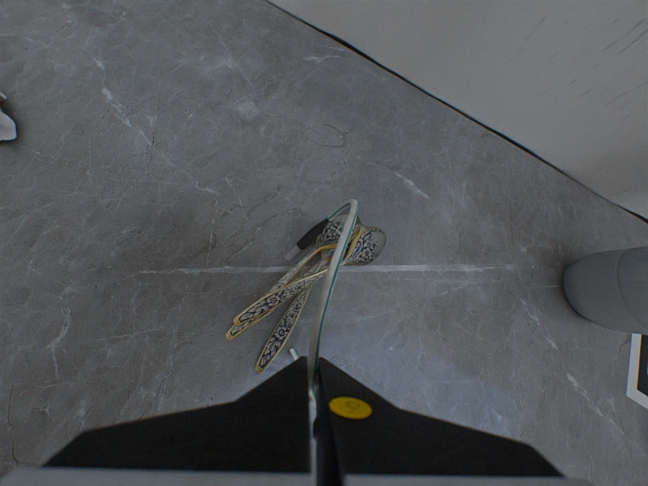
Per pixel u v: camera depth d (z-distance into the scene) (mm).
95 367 140
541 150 249
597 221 246
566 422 184
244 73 214
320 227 163
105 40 197
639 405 199
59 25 193
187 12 220
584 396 192
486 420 173
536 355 194
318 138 210
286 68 224
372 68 245
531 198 238
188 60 207
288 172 196
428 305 188
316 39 241
